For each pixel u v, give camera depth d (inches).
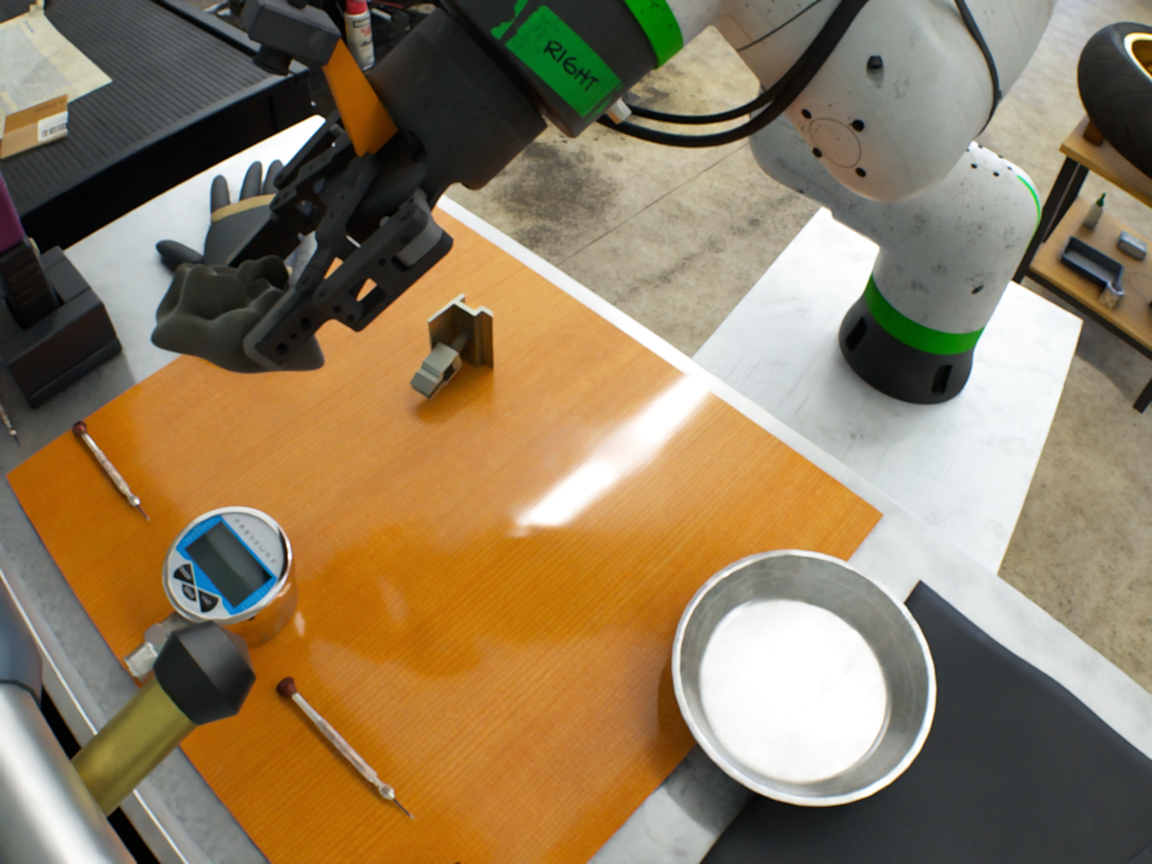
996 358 35.70
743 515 20.58
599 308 24.99
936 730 17.28
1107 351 75.68
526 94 13.92
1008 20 13.92
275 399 22.01
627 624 18.62
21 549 18.73
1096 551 60.87
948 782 16.55
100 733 3.91
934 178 14.74
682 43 14.11
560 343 23.82
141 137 29.88
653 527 20.23
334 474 20.64
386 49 85.01
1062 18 133.77
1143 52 62.05
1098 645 55.64
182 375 22.36
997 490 31.11
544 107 14.50
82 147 29.55
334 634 18.02
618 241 80.09
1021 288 38.99
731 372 34.09
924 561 20.14
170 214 26.99
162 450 20.75
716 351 34.77
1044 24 15.00
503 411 22.18
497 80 13.36
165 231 26.41
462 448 21.37
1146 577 59.44
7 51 34.86
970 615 19.23
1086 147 62.45
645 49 13.62
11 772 3.17
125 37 35.67
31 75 33.54
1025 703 17.56
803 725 17.07
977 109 14.05
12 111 31.47
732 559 19.79
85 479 20.02
